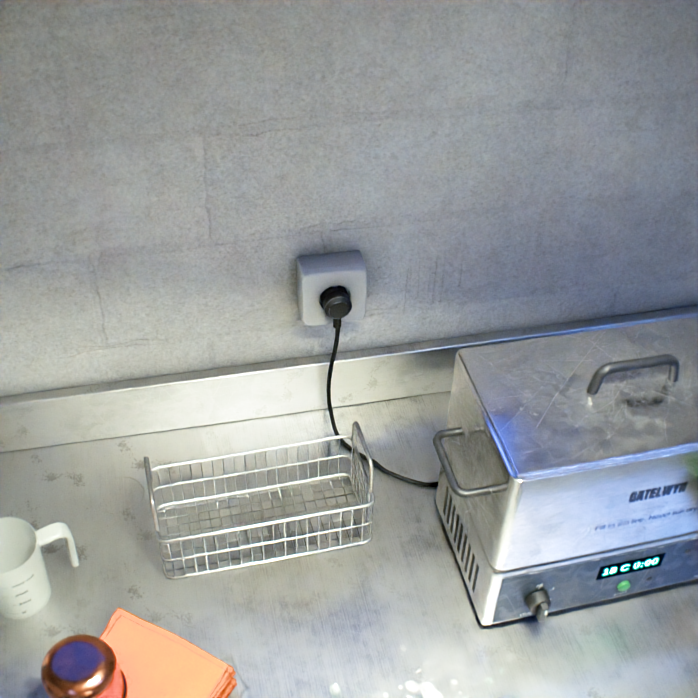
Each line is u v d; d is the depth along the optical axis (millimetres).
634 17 1070
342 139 1101
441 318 1321
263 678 1028
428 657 1052
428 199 1184
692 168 1240
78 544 1165
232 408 1318
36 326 1181
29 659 1035
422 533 1189
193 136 1057
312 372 1306
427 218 1203
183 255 1160
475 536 1046
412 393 1376
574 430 942
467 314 1327
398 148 1125
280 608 1100
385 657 1051
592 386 977
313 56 1024
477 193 1194
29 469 1259
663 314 1395
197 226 1137
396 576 1138
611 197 1244
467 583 1101
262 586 1124
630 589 1084
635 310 1396
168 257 1157
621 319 1384
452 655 1054
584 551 1006
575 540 988
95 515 1201
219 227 1145
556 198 1225
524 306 1341
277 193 1131
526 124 1140
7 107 982
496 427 945
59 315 1177
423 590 1123
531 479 899
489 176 1180
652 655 1050
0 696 997
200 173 1090
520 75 1093
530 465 906
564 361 1023
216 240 1156
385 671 1037
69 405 1250
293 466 1274
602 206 1250
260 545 1166
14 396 1239
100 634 1065
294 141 1089
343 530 1192
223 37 987
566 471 906
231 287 1208
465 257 1258
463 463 1058
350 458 1232
